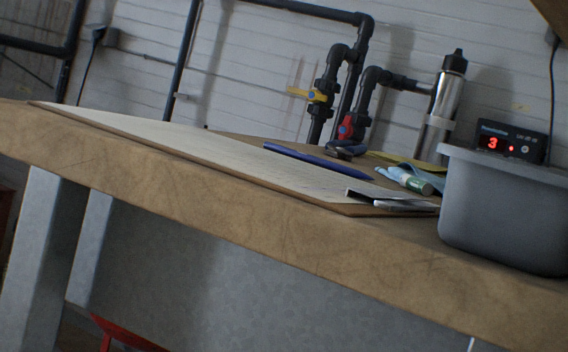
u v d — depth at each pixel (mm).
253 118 2255
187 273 628
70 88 2595
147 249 648
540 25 1879
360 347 556
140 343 1914
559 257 441
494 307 425
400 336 542
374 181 799
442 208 479
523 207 443
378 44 2076
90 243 678
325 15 2067
